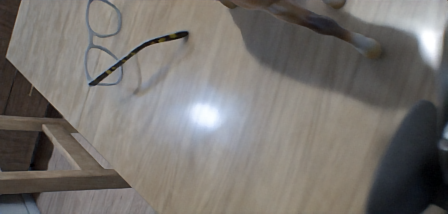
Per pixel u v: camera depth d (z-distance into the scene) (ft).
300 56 0.835
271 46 0.909
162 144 1.190
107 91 1.592
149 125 1.273
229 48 1.029
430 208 0.581
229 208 0.910
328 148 0.736
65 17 2.277
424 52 0.633
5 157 8.697
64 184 2.104
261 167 0.858
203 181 1.003
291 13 0.593
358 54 0.727
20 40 3.145
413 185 0.304
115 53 1.606
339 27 0.621
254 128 0.898
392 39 0.680
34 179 1.994
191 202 1.024
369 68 0.703
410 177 0.302
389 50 0.681
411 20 0.661
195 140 1.064
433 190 0.316
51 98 2.173
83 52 1.913
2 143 8.577
